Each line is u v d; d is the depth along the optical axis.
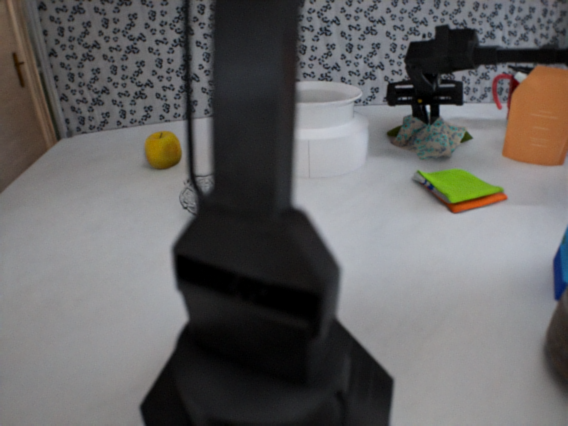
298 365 0.213
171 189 0.649
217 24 0.167
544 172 0.640
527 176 0.627
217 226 0.199
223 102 0.180
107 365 0.328
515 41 0.980
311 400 0.210
